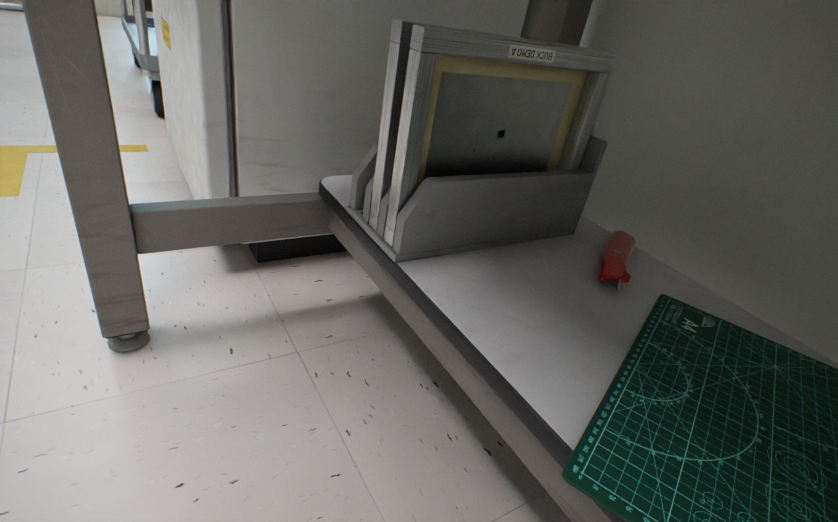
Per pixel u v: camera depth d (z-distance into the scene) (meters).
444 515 0.465
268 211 0.586
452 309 0.416
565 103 0.522
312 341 0.650
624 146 0.717
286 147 0.695
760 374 0.403
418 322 0.468
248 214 0.574
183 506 0.431
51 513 0.407
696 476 0.297
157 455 0.469
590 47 0.742
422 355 0.663
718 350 0.424
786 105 0.538
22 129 1.117
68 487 0.428
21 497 0.414
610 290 0.494
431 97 0.430
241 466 0.474
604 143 0.543
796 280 0.555
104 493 0.429
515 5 0.770
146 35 1.210
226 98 0.621
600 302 0.469
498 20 0.768
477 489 0.496
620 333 0.427
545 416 0.324
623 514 0.265
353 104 0.714
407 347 0.673
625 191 0.727
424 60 0.389
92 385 0.528
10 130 1.100
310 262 0.824
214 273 0.749
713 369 0.398
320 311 0.710
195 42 0.575
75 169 0.448
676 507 0.275
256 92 0.634
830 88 0.504
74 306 0.632
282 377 0.585
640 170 0.701
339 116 0.713
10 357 0.542
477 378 0.396
